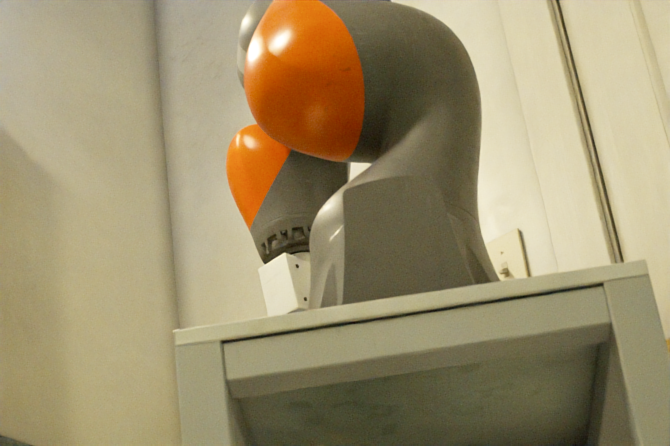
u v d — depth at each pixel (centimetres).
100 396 265.5
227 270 286.5
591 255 233.2
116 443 263.5
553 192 241.7
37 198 274.5
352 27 164.5
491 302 136.4
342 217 155.2
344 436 156.0
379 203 148.0
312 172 221.2
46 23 297.5
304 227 217.3
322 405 149.5
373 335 135.3
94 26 309.0
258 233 219.3
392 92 163.7
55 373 259.4
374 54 163.4
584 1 253.1
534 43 254.2
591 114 244.6
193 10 318.9
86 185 286.4
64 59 297.1
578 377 151.3
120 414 267.4
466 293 136.4
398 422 154.8
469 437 159.9
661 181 232.0
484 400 153.0
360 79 162.8
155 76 317.5
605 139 241.3
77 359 265.0
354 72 162.7
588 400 156.0
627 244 232.2
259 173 220.2
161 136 310.4
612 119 241.7
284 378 135.2
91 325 271.3
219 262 288.6
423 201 147.7
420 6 277.0
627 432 154.3
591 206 236.1
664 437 128.1
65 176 282.9
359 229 146.8
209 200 296.1
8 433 245.5
